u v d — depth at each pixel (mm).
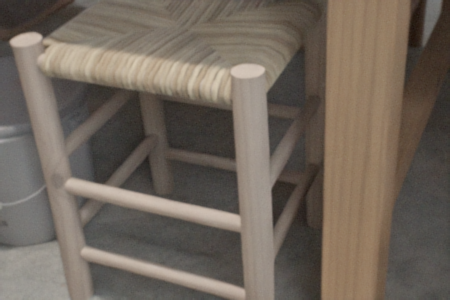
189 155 1288
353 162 855
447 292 1096
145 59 859
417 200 1297
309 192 1209
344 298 982
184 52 873
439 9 2058
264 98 798
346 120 828
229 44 891
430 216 1256
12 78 1242
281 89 1695
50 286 1159
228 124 1569
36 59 898
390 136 836
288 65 1803
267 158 839
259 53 852
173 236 1249
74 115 1162
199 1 1025
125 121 1607
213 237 1241
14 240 1240
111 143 1529
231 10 997
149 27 968
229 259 1190
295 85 1708
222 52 874
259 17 958
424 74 1311
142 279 1160
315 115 1119
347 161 858
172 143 1514
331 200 901
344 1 751
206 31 941
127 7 1015
